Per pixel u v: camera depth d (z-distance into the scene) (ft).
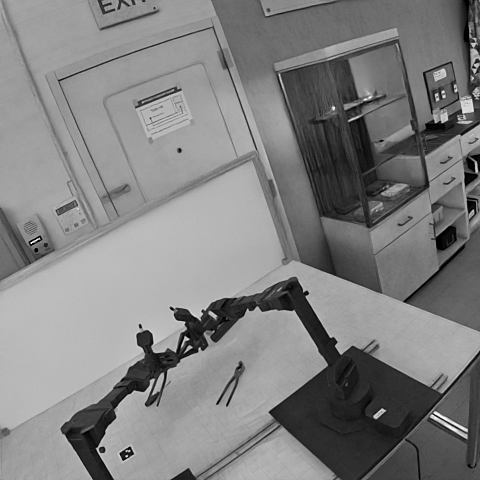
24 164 5.718
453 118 10.012
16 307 4.864
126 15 5.820
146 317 5.842
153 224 5.631
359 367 4.018
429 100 9.864
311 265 8.909
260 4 7.050
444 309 8.018
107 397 3.000
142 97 6.400
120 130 6.343
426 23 9.385
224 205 6.136
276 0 7.083
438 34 9.697
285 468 3.346
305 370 4.438
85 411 2.769
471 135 9.055
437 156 8.113
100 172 6.328
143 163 6.649
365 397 3.363
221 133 7.226
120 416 4.720
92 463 2.481
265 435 3.704
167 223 5.734
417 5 9.109
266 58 7.355
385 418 3.133
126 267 5.549
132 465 3.918
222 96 7.084
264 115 7.587
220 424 4.116
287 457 3.451
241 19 6.938
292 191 8.256
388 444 3.064
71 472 4.029
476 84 10.338
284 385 4.339
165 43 6.375
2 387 4.913
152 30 6.225
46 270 4.992
